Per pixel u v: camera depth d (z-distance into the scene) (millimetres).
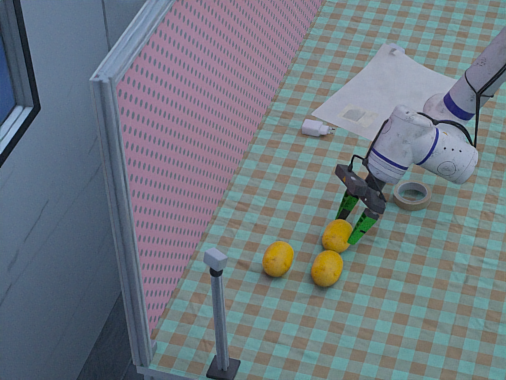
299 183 2924
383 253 2719
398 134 2611
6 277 2636
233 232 2791
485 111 3133
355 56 3356
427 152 2626
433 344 2497
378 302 2598
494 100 3171
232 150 2908
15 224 2639
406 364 2456
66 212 2931
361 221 2673
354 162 2982
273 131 3093
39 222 2772
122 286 2314
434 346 2493
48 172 2778
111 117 2015
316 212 2838
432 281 2644
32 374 2879
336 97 3202
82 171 2994
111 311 3393
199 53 2511
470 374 2430
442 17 3503
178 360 2484
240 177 2950
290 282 2655
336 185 2914
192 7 2410
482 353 2473
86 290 3163
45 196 2783
